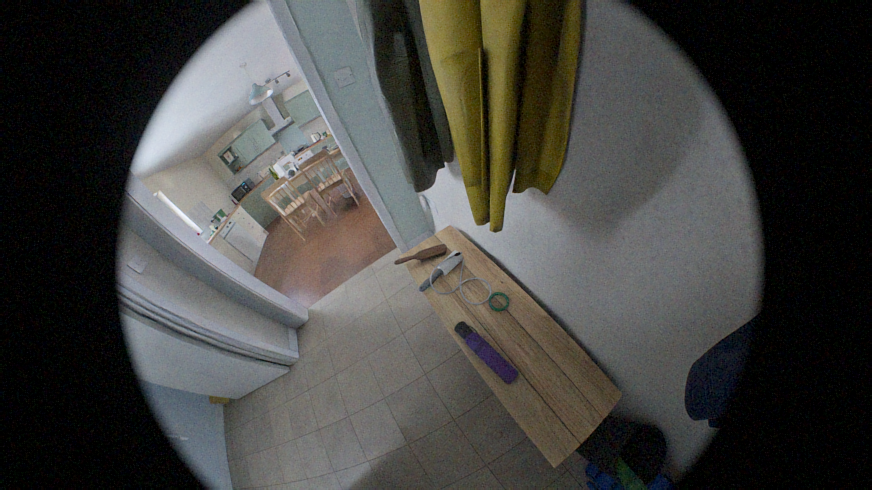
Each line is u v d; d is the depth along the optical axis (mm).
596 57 90
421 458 608
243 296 798
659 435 170
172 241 338
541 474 443
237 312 744
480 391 774
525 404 388
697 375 77
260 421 755
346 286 1392
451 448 623
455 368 873
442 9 78
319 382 938
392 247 1534
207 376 538
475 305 607
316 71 402
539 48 107
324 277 1528
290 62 1190
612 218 217
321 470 564
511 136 217
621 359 311
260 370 821
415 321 1088
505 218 505
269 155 2666
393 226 1203
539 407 372
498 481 473
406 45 218
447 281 690
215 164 1896
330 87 489
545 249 423
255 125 1939
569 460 443
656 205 139
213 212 1799
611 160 169
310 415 797
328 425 755
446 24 91
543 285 515
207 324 487
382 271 1396
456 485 495
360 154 787
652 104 77
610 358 351
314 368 1005
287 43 256
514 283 620
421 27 177
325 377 955
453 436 660
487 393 760
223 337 561
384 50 217
